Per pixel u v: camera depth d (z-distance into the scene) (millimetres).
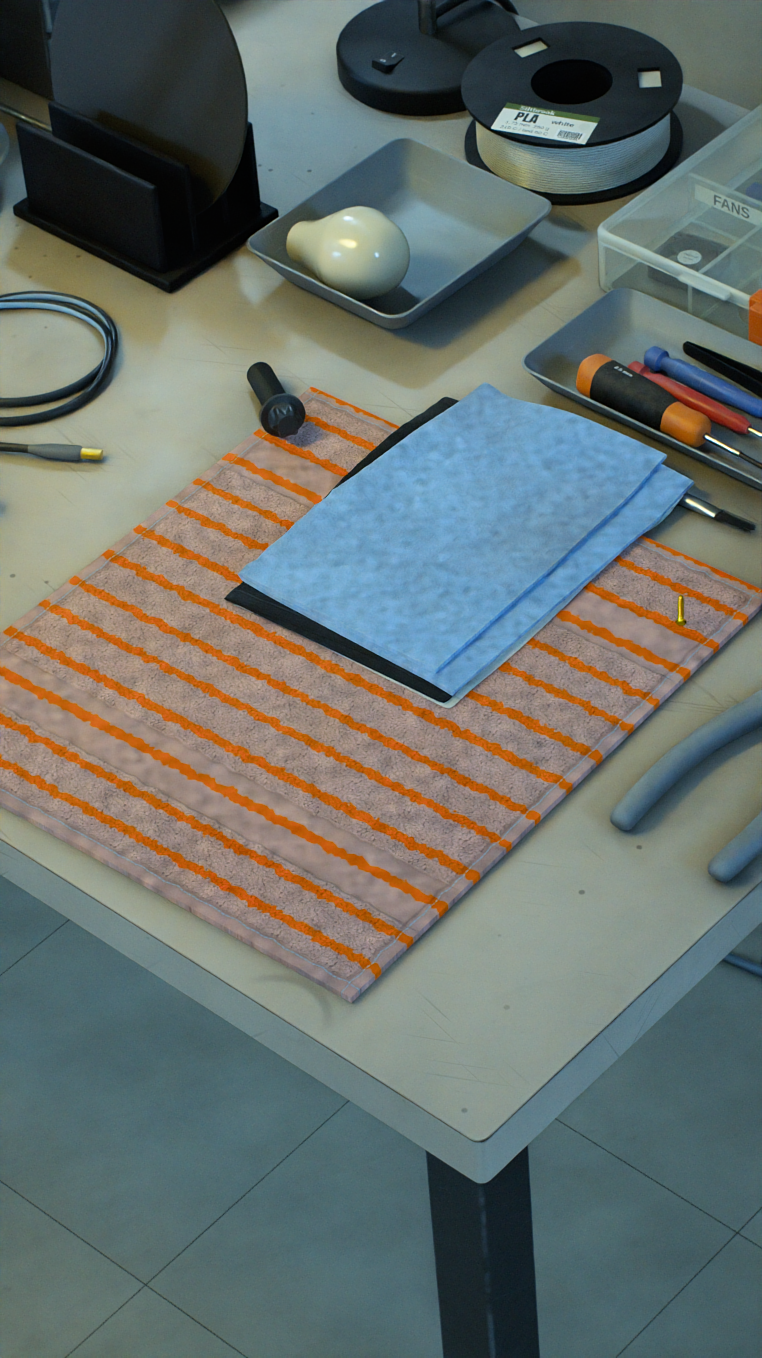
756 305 1975
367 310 2033
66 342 2072
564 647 1837
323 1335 2444
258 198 2144
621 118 2131
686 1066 2607
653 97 2146
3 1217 2541
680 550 1896
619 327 2041
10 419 2011
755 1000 2652
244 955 1691
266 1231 2516
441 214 2141
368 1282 2476
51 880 1749
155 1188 2552
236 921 1702
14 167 2214
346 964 1677
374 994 1667
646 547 1893
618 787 1762
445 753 1782
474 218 2130
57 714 1822
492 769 1771
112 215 2105
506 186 2116
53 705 1828
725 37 2465
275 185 2181
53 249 2144
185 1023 2671
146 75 2107
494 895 1711
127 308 2094
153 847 1744
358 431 1984
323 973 1673
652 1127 2565
